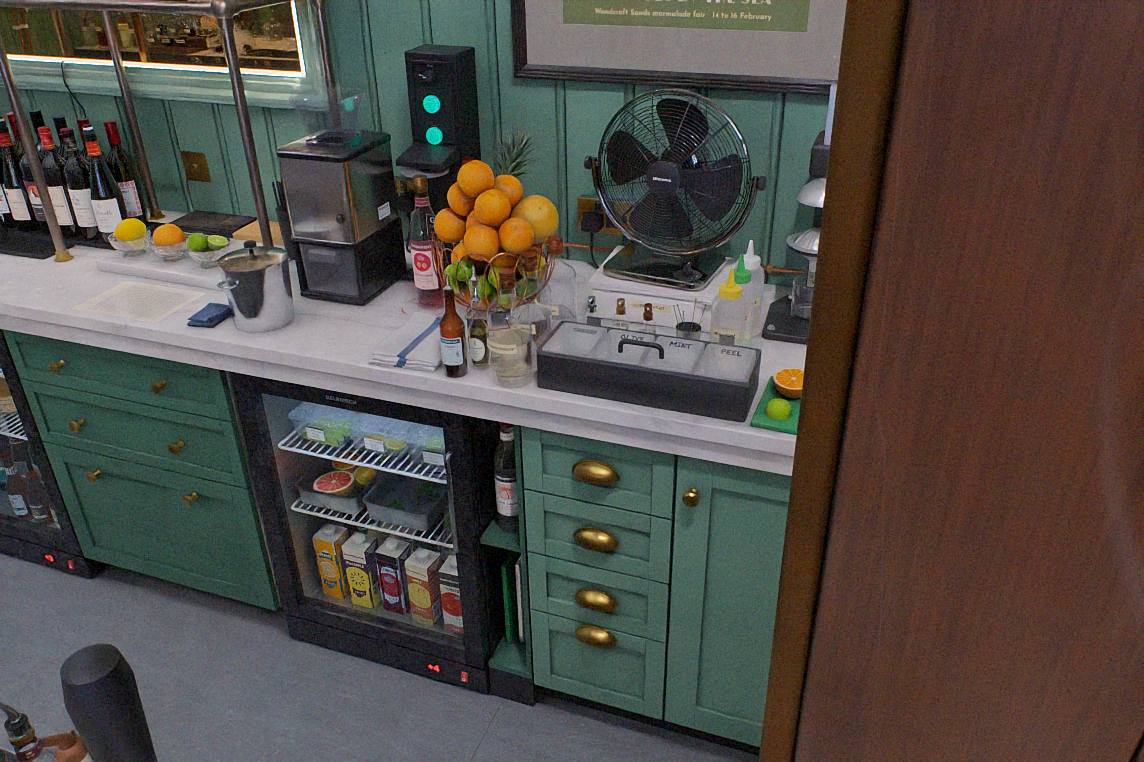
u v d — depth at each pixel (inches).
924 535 10.10
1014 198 7.76
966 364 8.77
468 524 80.69
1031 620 10.25
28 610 103.48
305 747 86.58
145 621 101.62
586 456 72.66
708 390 65.41
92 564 106.97
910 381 9.09
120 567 109.64
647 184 81.81
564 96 86.22
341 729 88.32
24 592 106.10
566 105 86.21
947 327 8.63
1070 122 7.29
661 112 77.03
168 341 81.25
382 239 85.37
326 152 78.45
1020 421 8.91
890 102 7.73
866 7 7.30
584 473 72.01
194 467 90.26
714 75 79.52
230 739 87.54
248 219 104.01
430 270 81.64
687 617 76.59
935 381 8.99
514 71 85.43
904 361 8.99
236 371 80.68
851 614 11.16
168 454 91.17
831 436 9.75
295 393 80.56
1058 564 9.70
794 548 10.83
